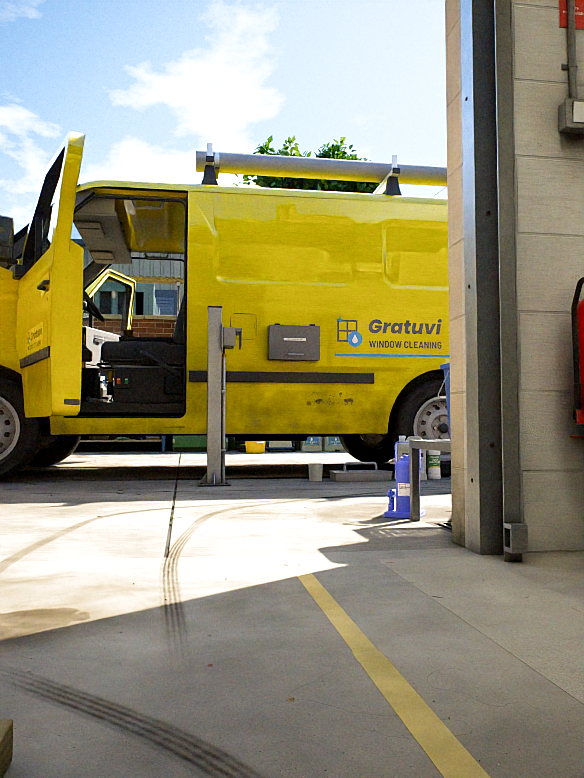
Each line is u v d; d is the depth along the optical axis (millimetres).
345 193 4711
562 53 1984
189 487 3880
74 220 4673
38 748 745
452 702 868
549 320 1932
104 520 2533
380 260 4634
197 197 4518
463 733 781
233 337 4018
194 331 4376
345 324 4540
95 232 4876
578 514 1914
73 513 2735
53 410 3312
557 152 1964
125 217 5047
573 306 1829
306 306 4505
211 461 4002
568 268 1950
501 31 1842
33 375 3722
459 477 2006
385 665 1001
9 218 4084
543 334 1927
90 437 8952
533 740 763
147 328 9527
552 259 1944
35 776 685
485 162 1917
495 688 914
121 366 4577
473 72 1926
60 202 3372
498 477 1872
